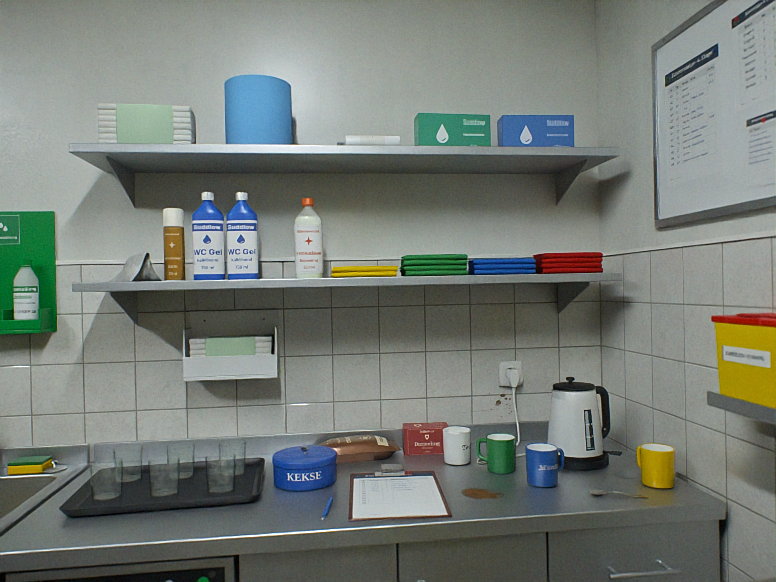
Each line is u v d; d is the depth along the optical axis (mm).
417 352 1889
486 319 1915
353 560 1263
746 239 1289
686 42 1464
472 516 1293
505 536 1303
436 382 1896
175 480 1567
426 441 1775
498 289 1920
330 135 1855
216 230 1645
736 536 1340
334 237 1857
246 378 1716
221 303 1815
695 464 1481
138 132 1550
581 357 1955
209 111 1810
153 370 1791
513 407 1927
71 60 1762
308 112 1846
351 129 1862
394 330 1879
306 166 1738
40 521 1316
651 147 1647
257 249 1675
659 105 1584
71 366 1763
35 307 1696
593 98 1958
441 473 1595
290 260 1835
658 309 1628
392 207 1879
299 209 1844
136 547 1191
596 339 1961
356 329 1865
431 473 1581
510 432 1909
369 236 1870
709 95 1382
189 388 1804
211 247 1641
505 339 1923
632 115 1742
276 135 1622
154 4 1790
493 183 1918
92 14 1769
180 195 1801
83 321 1767
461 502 1378
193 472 1633
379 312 1874
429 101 1892
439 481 1530
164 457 1780
